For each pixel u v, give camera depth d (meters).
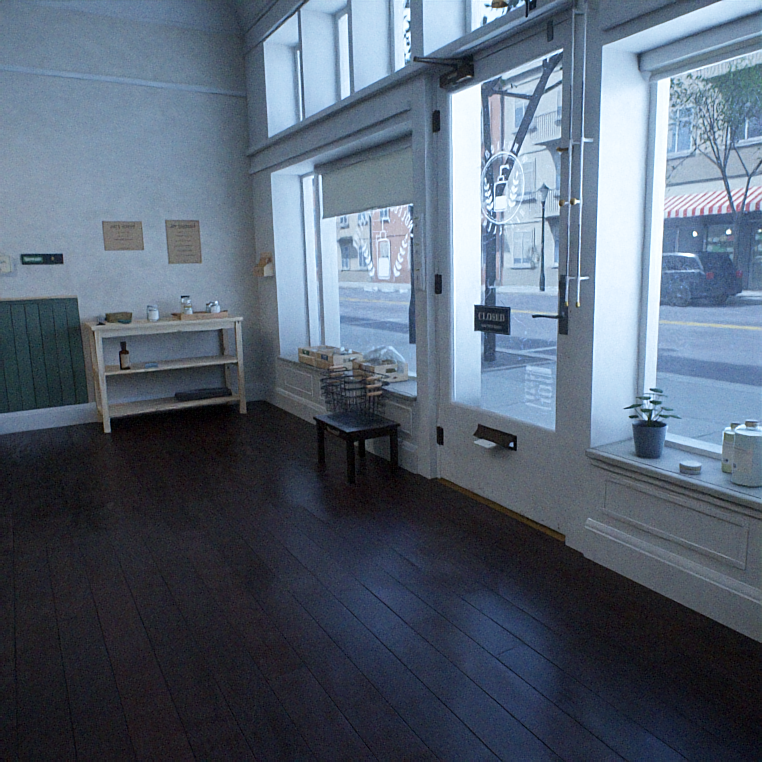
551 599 2.282
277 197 5.218
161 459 4.097
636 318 2.570
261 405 5.622
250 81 5.328
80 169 4.896
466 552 2.669
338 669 1.919
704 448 2.411
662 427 2.347
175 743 1.637
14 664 1.986
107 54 4.882
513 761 1.548
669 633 2.057
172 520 3.095
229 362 5.223
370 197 4.305
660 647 1.984
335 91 4.566
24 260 4.789
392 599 2.311
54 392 5.007
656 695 1.768
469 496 3.306
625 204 2.450
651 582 2.330
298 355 5.006
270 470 3.816
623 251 2.479
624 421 2.619
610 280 2.465
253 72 5.247
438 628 2.120
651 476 2.262
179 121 5.205
